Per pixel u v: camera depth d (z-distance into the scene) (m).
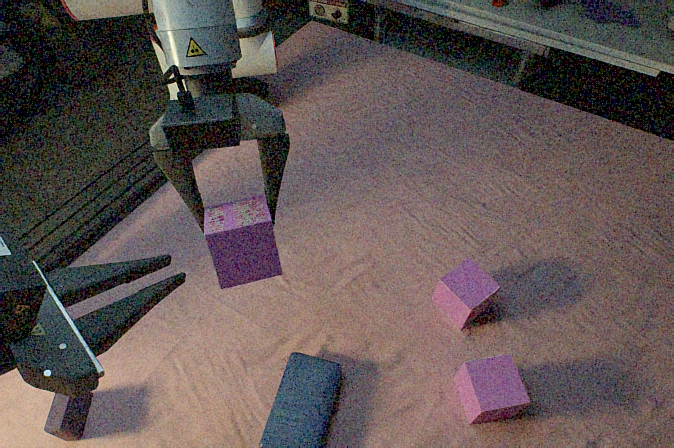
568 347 0.780
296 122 1.149
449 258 0.894
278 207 0.975
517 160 1.064
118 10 0.506
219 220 0.517
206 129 0.408
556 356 0.770
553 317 0.815
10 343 0.361
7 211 2.129
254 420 0.707
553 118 1.158
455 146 1.094
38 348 0.364
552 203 0.982
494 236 0.927
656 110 2.589
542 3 1.203
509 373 0.676
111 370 0.756
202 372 0.754
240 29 0.905
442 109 1.181
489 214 0.963
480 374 0.675
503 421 0.706
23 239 0.874
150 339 0.790
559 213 0.964
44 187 2.224
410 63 1.311
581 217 0.958
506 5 1.248
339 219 0.955
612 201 0.985
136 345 0.783
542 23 1.188
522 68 1.316
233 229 0.495
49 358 0.361
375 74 1.278
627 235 0.928
